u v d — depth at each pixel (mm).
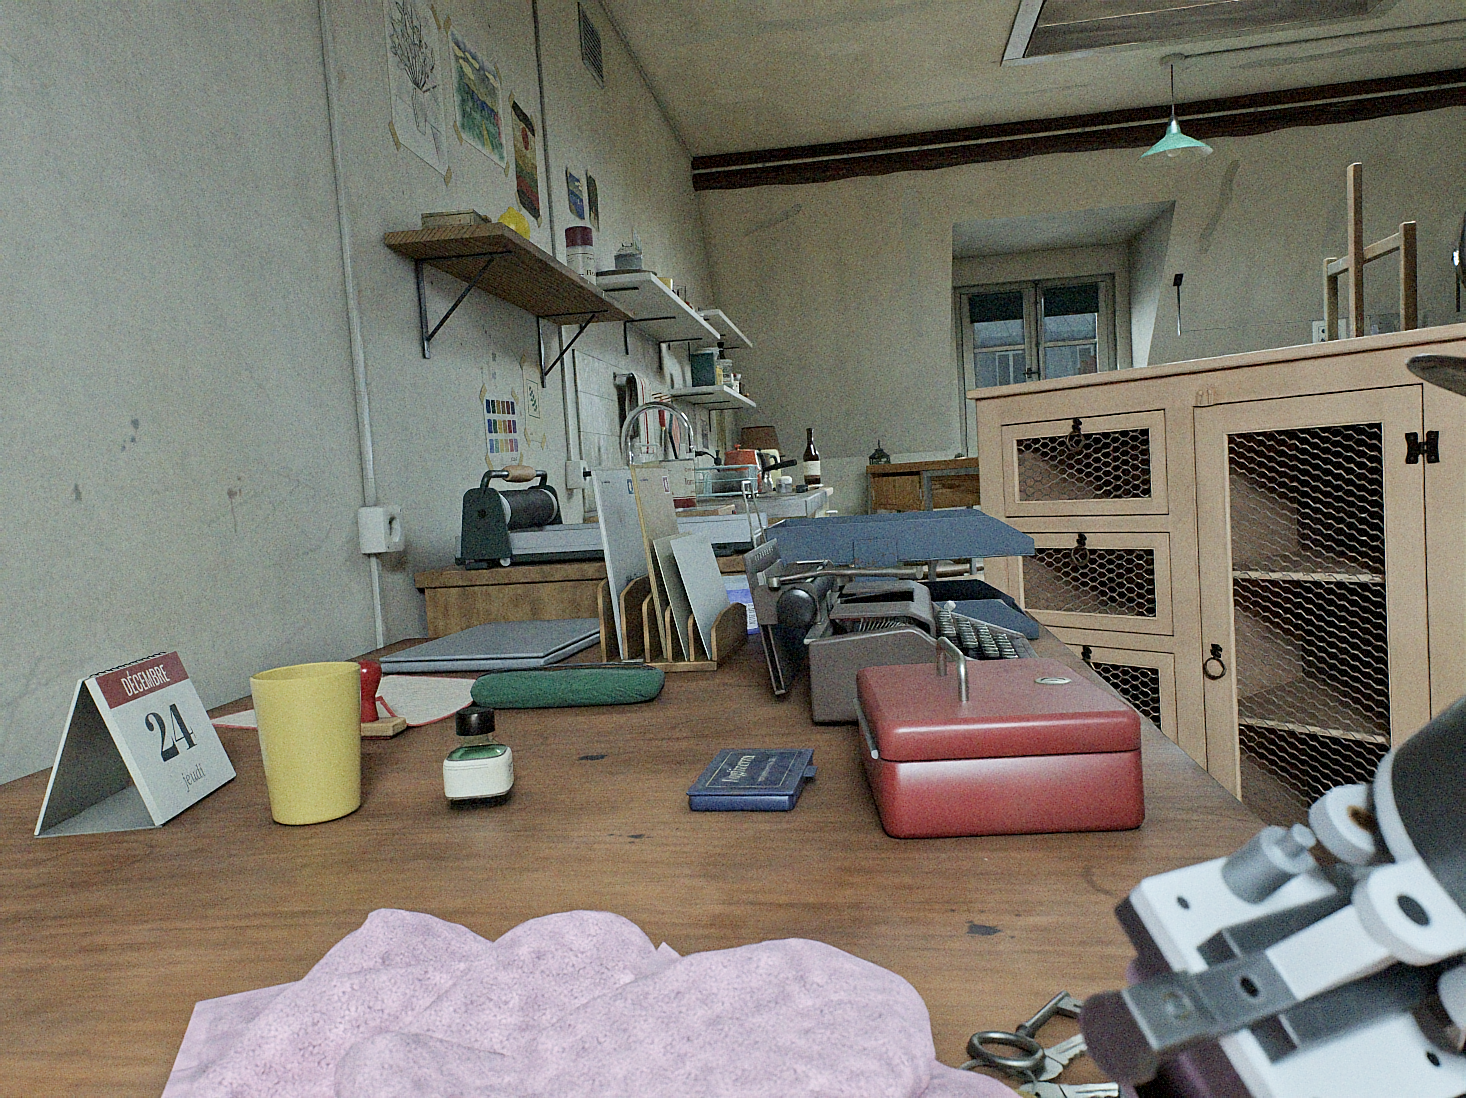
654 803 765
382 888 635
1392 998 188
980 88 4541
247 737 1080
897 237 5467
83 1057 464
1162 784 739
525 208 2569
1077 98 4757
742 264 5624
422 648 1466
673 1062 350
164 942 580
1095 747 646
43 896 665
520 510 1900
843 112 4719
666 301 3240
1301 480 1954
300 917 600
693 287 5079
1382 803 196
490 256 1911
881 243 5495
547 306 2485
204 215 1316
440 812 779
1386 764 203
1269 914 193
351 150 1705
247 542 1362
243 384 1374
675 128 4748
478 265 1999
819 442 6448
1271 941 189
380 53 1833
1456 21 4216
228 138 1376
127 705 808
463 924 573
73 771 811
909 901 565
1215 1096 188
